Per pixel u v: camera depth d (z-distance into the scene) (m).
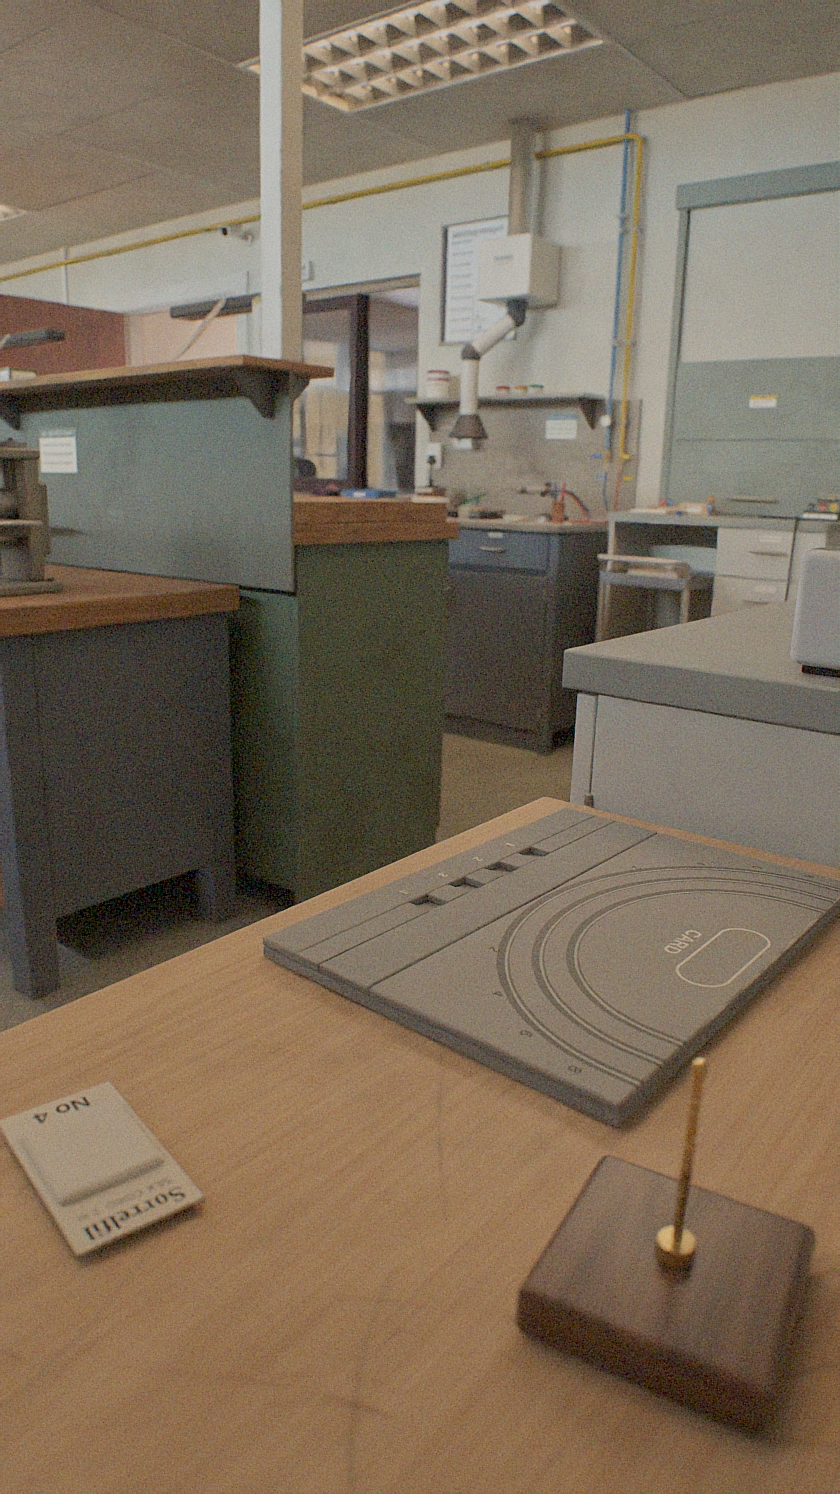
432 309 4.424
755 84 3.348
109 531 2.423
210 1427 0.250
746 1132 0.377
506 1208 0.334
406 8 2.881
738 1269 0.285
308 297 4.931
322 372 2.008
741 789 0.709
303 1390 0.262
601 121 3.752
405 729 2.477
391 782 2.471
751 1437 0.250
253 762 2.286
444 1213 0.331
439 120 3.822
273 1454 0.243
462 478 4.484
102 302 5.923
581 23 2.943
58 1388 0.259
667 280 3.720
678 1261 0.285
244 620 2.210
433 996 0.453
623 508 4.011
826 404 3.432
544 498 4.235
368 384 4.880
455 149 4.162
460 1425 0.253
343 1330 0.282
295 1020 0.451
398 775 2.489
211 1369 0.267
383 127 3.918
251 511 2.085
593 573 3.844
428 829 2.639
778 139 3.362
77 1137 0.352
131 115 3.807
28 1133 0.353
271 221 1.866
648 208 3.708
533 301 3.982
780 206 3.406
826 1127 0.380
